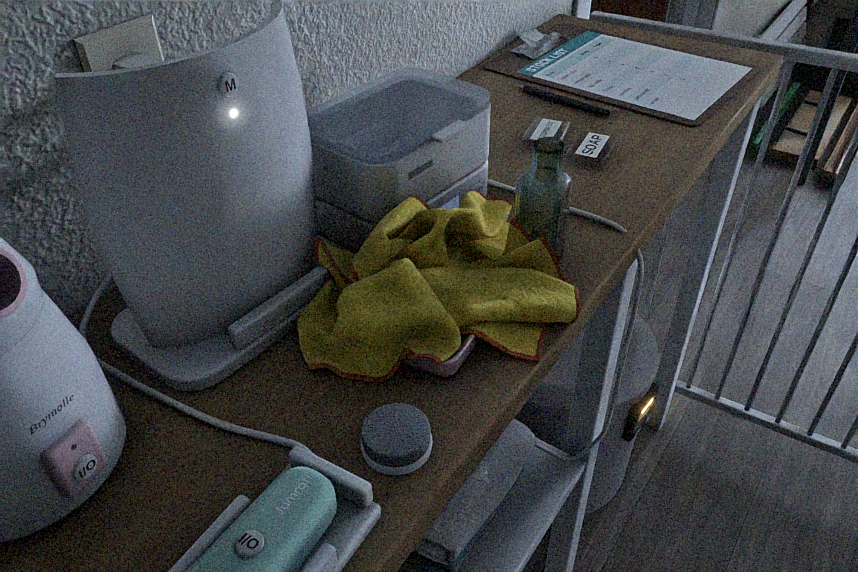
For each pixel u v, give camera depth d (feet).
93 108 1.382
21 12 1.598
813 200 7.223
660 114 2.865
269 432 1.629
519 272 1.924
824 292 6.087
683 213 7.074
